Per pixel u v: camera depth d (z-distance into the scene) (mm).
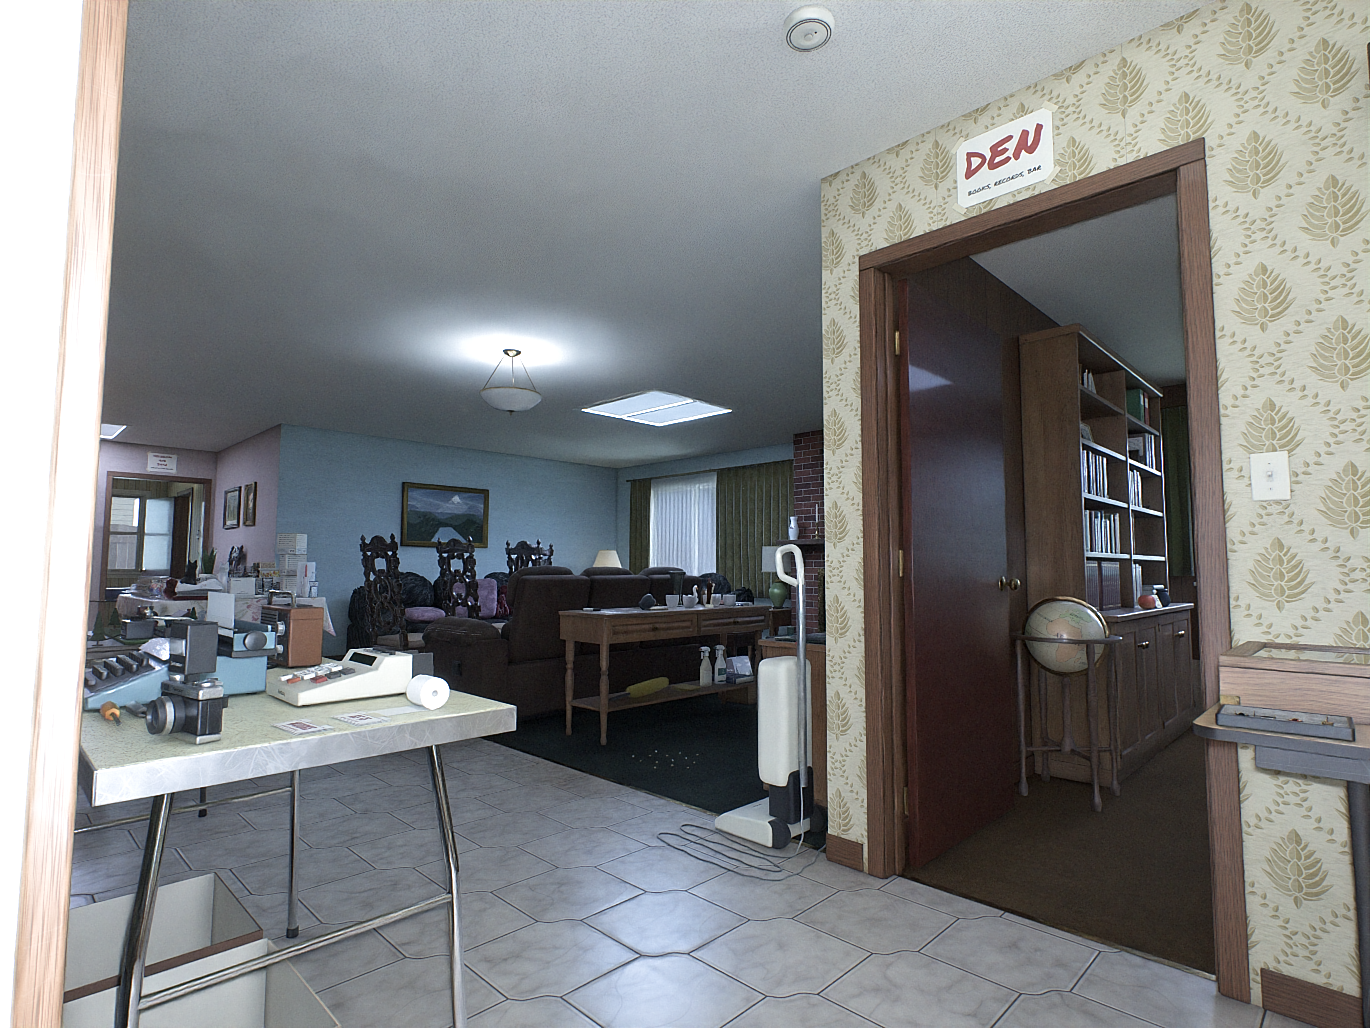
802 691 2634
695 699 5446
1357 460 1567
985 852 2514
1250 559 1688
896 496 2464
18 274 383
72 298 387
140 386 5692
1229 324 1742
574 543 9604
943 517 2617
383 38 1940
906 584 2442
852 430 2474
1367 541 1549
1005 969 1777
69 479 383
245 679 1390
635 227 3007
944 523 2620
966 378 2827
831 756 2460
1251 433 1700
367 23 1887
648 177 2623
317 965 1782
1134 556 4102
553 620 4670
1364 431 1562
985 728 2788
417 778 3370
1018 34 1916
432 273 3486
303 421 7028
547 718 4732
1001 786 2871
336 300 3843
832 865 2398
